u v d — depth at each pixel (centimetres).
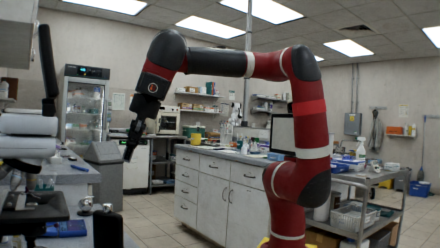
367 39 446.7
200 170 260.9
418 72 507.6
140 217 317.9
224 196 231.5
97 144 316.4
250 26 308.6
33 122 46.4
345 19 374.1
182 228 294.9
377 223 172.8
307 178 83.1
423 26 349.3
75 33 401.9
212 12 395.5
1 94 237.9
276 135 114.5
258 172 202.0
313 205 84.9
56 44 386.0
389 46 466.3
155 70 69.1
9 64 236.1
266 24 430.9
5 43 160.6
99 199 305.3
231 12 391.5
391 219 179.2
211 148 266.2
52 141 49.3
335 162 201.0
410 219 330.6
